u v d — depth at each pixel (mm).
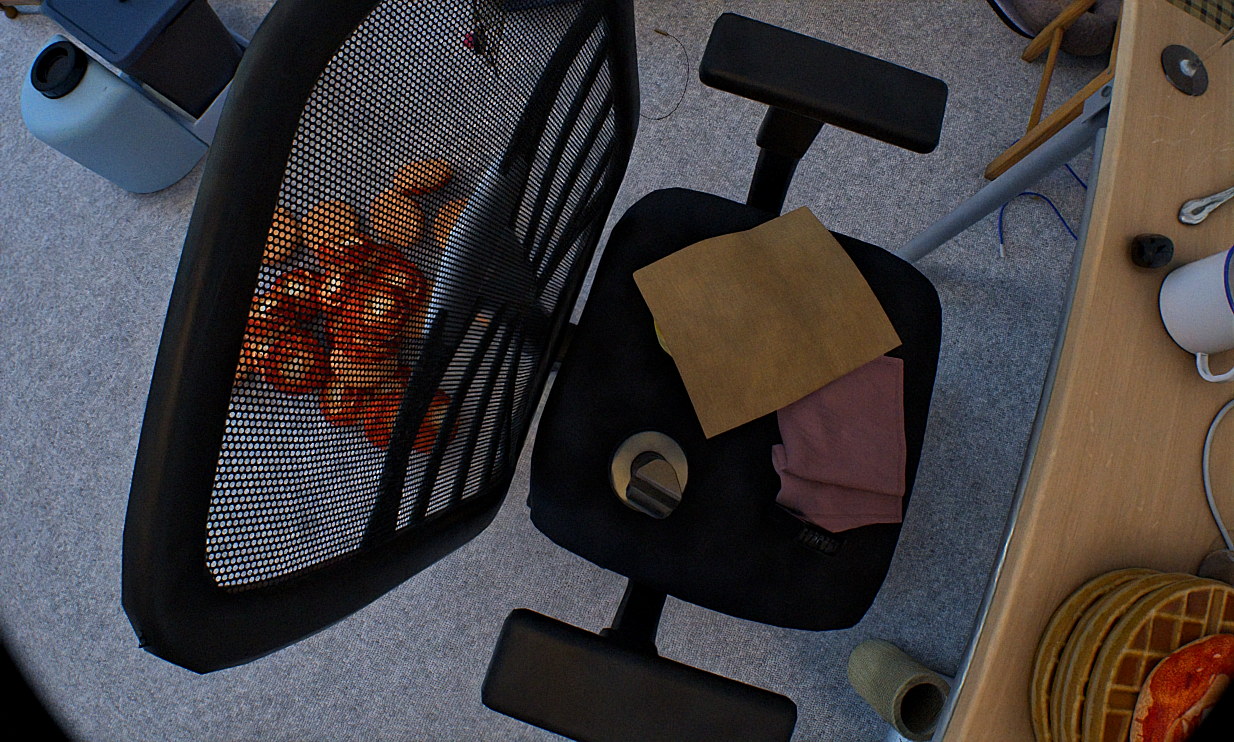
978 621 529
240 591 261
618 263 791
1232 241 507
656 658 484
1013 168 833
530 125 484
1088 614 404
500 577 1114
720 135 1346
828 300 762
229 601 250
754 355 709
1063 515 447
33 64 1030
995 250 1288
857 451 710
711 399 715
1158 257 477
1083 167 1343
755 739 459
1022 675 417
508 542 1130
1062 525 445
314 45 261
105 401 1179
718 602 697
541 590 1110
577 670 471
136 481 214
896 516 714
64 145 1057
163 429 217
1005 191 860
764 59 612
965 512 1151
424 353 431
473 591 1107
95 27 1035
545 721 461
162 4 1046
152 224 1278
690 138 1343
